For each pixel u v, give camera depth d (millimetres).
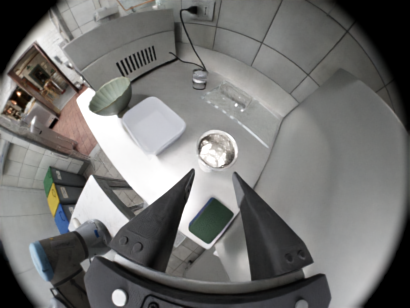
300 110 213
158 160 242
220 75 353
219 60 294
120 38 123
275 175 194
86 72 129
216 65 323
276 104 306
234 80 344
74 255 75
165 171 237
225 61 285
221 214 194
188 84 318
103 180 274
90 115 260
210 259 641
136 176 227
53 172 467
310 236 55
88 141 1116
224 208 197
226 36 194
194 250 938
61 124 1134
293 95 235
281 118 324
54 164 508
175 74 333
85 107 269
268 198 169
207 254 731
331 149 76
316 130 121
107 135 246
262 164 263
